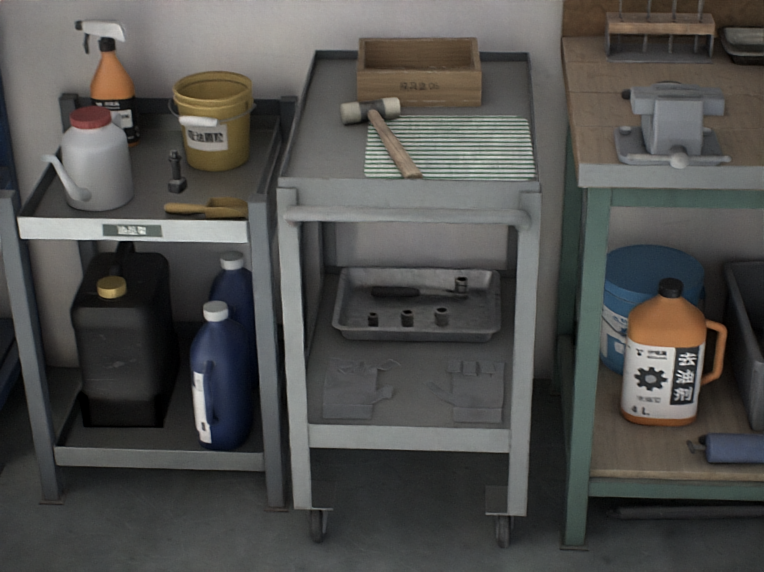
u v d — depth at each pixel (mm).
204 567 2738
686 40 2815
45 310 3278
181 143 2951
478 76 2611
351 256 3155
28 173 3100
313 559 2754
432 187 2341
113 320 2832
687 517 2833
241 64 2941
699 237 3077
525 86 2723
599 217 2406
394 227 3111
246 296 2973
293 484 2668
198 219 2652
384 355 2829
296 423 2596
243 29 2902
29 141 3061
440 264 3151
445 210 2273
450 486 2945
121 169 2674
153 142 2957
